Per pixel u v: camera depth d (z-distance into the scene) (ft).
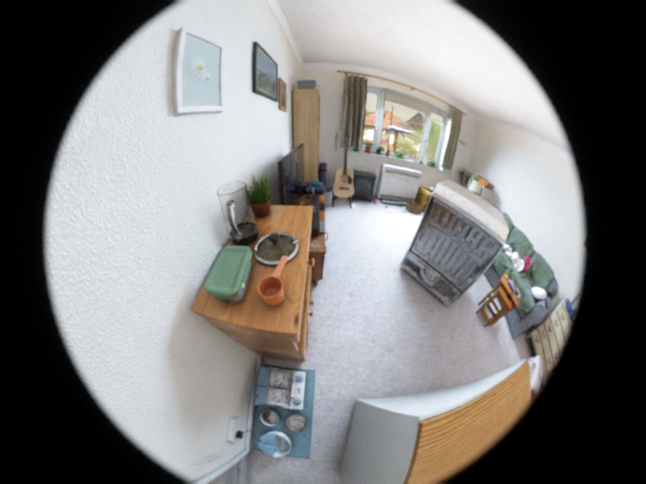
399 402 1.327
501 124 2.563
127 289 0.465
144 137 0.468
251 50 1.156
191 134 0.952
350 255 5.537
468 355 2.163
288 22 1.336
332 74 5.008
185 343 0.937
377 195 9.070
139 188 0.563
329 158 8.213
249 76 1.498
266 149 3.019
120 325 0.322
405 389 2.082
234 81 1.229
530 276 1.826
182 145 0.890
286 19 1.184
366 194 8.488
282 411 1.886
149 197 0.674
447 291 3.508
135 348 0.376
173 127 0.708
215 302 1.177
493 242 1.999
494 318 2.284
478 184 5.015
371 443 0.728
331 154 8.051
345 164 7.345
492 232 1.973
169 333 0.779
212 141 1.298
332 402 2.098
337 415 1.837
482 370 1.539
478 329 2.652
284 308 1.205
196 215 1.277
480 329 2.619
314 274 4.000
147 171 0.602
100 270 0.258
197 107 0.831
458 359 2.213
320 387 2.392
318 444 1.245
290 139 5.191
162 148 0.680
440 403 0.667
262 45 1.326
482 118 3.847
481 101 2.333
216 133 1.322
